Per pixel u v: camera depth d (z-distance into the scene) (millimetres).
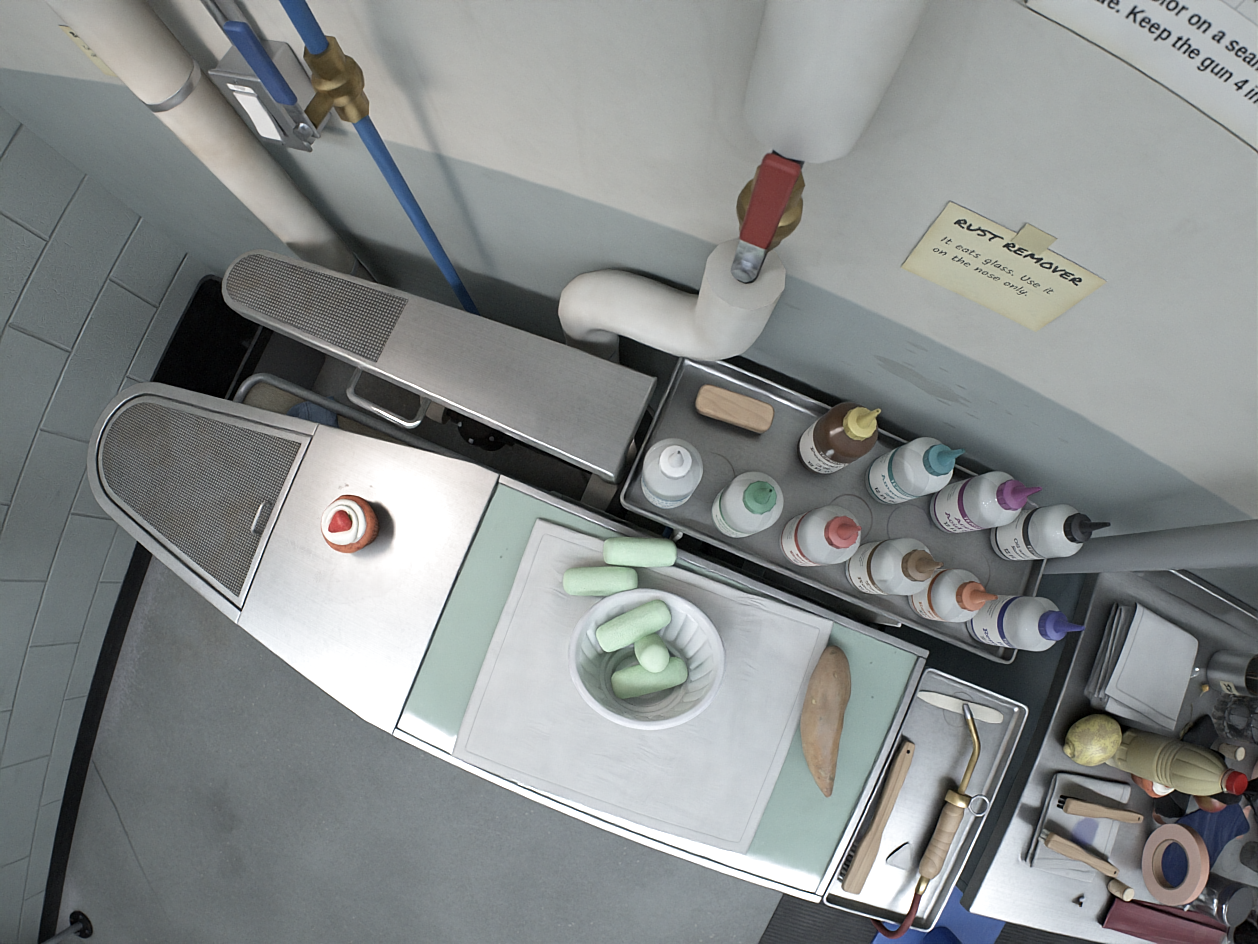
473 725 787
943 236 420
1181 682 786
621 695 721
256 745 1693
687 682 751
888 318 570
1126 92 239
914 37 275
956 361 585
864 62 231
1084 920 795
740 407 748
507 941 1633
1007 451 723
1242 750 781
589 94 428
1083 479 688
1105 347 443
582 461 691
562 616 802
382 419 1803
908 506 770
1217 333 354
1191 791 636
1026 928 1621
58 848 1573
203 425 834
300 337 708
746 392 785
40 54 566
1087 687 839
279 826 1666
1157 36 199
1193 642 793
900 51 233
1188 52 197
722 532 752
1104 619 851
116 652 1701
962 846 788
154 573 1750
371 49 445
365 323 708
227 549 814
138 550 1682
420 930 1634
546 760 780
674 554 783
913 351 607
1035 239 374
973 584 643
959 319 515
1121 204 308
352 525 754
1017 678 983
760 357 792
